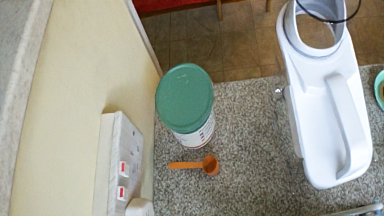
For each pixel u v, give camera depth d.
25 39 0.171
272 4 1.679
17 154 0.156
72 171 0.237
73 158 0.241
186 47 1.672
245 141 0.486
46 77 0.209
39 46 0.187
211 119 0.448
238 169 0.469
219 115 0.515
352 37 1.479
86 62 0.281
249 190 0.451
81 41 0.272
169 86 0.429
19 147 0.170
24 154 0.174
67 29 0.245
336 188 0.421
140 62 0.477
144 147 0.462
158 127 0.530
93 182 0.275
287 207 0.427
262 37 1.596
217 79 1.543
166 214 0.462
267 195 0.442
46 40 0.211
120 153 0.289
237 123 0.502
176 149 0.505
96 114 0.296
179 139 0.462
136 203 0.295
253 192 0.448
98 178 0.276
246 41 1.606
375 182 0.408
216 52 1.616
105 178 0.275
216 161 0.453
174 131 0.425
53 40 0.221
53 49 0.221
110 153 0.285
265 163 0.463
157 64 0.690
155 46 1.723
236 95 0.525
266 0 1.701
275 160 0.462
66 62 0.241
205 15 1.744
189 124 0.397
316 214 0.413
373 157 0.423
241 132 0.494
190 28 1.725
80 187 0.248
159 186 0.484
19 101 0.161
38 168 0.189
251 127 0.494
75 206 0.235
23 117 0.165
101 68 0.317
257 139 0.483
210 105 0.401
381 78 0.465
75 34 0.260
